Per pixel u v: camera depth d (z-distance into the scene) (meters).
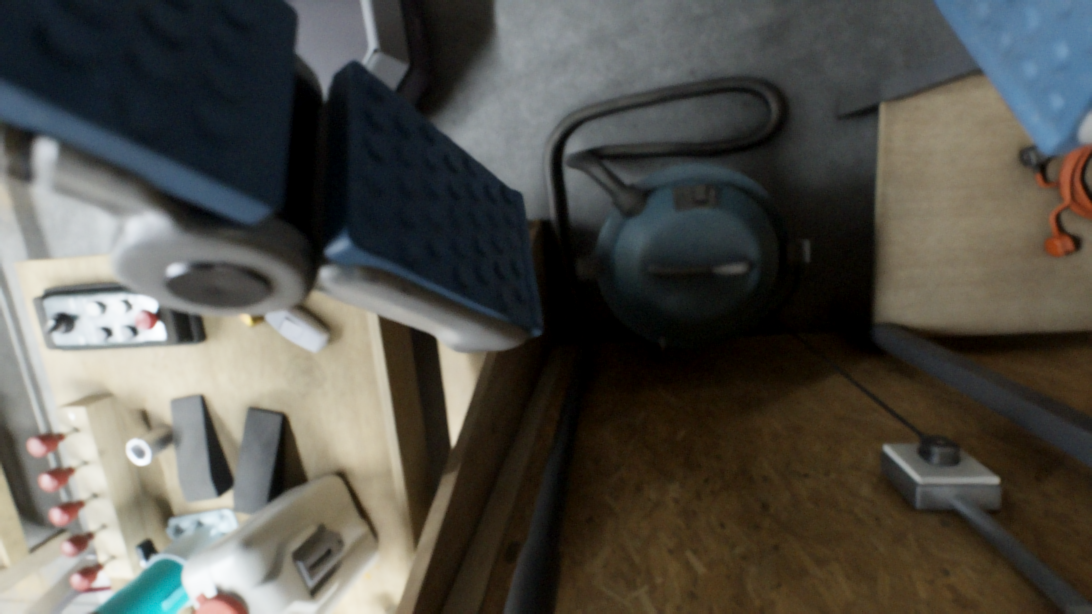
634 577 0.530
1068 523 0.551
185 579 0.479
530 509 0.664
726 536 0.579
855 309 1.222
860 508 0.607
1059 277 1.022
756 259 0.839
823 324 1.317
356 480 0.627
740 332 0.955
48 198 1.568
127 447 0.614
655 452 0.780
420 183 0.057
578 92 1.283
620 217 0.939
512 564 0.565
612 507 0.652
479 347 0.069
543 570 0.434
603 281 0.971
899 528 0.567
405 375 0.577
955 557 0.518
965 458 0.615
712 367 1.125
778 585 0.502
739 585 0.507
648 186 0.921
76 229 1.577
